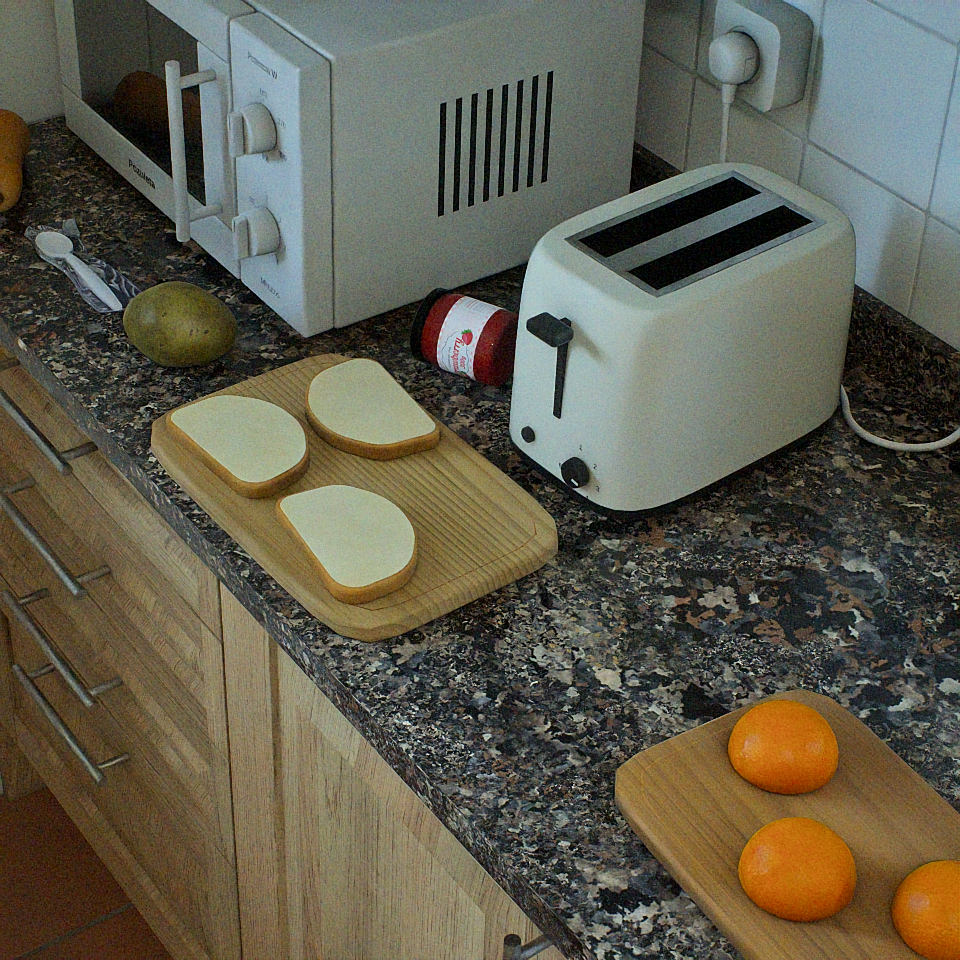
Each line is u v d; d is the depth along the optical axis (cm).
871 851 128.8
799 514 158.8
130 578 186.0
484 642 145.7
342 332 177.1
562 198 182.9
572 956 126.0
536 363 155.6
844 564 154.1
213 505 154.6
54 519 198.9
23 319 177.1
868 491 161.5
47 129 204.8
